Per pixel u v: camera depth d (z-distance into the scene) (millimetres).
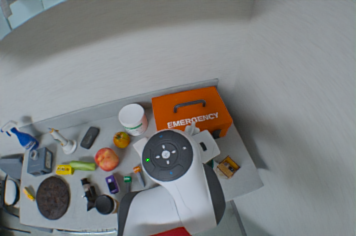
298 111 423
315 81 333
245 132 804
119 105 688
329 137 313
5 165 627
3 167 642
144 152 205
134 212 205
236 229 1082
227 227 1101
